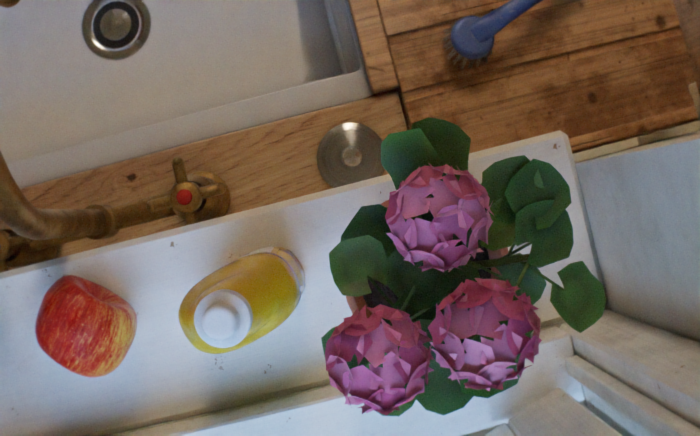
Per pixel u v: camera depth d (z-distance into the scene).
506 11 0.874
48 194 0.914
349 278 0.530
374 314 0.471
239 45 1.162
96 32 1.161
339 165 0.909
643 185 0.561
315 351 0.702
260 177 0.916
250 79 1.160
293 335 0.702
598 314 0.500
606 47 0.916
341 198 0.706
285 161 0.917
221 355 0.701
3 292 0.702
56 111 1.158
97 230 0.803
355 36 0.931
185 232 0.704
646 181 0.554
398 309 0.482
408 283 0.503
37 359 0.700
